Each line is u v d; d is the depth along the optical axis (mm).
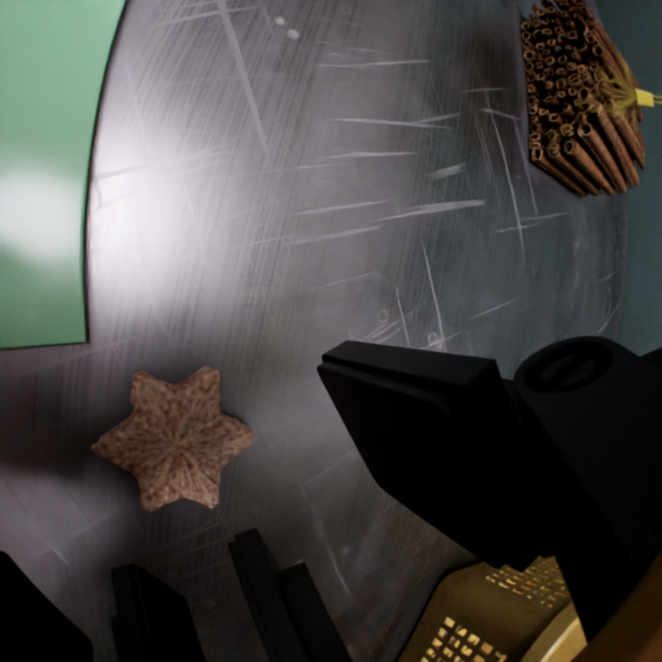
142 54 98
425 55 156
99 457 111
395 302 164
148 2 93
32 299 87
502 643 150
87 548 110
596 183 218
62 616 52
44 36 70
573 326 255
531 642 136
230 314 129
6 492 93
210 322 126
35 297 88
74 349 104
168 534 126
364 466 168
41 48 71
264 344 137
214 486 123
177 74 106
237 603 144
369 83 143
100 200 102
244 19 113
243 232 128
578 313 258
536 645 125
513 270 205
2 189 77
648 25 250
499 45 185
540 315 227
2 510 92
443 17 160
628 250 332
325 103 135
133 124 103
